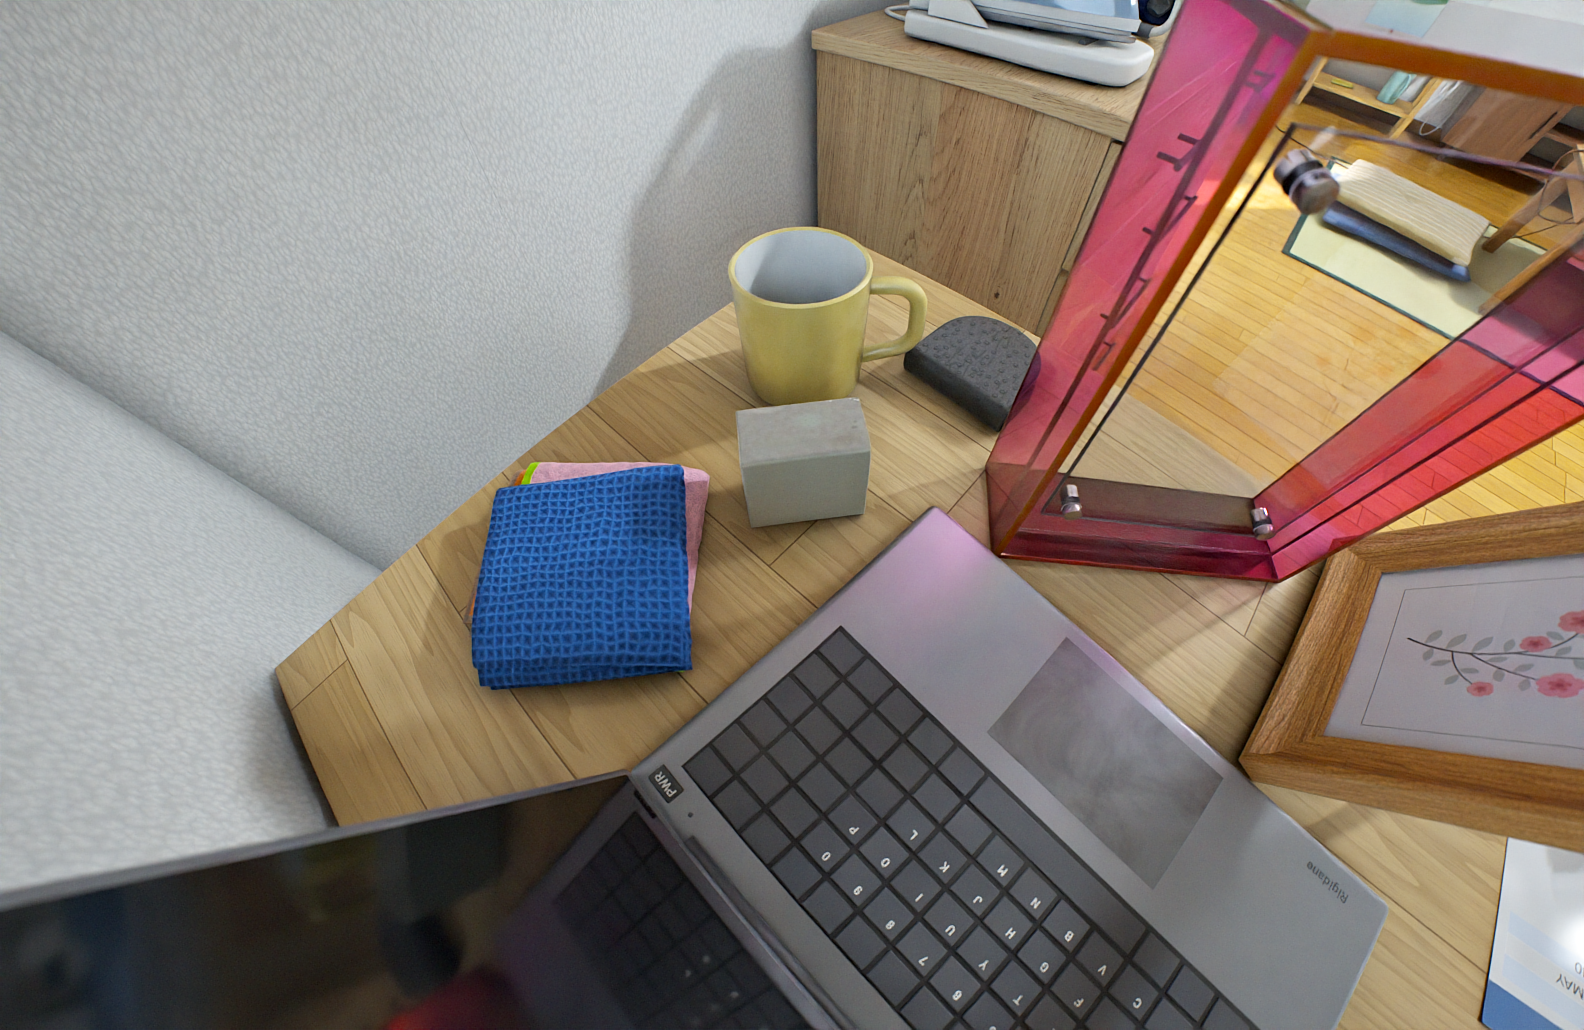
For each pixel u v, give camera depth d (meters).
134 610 0.214
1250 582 0.266
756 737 0.232
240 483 0.409
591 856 0.158
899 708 0.235
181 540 0.284
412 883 0.102
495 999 0.095
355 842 0.099
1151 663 0.250
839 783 0.221
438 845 0.116
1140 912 0.186
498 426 0.616
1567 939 0.165
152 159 0.252
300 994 0.069
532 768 0.242
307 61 0.281
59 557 0.191
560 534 0.273
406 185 0.379
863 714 0.236
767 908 0.198
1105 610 0.266
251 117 0.278
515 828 0.142
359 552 0.557
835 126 0.634
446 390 0.531
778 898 0.200
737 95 0.554
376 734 0.251
